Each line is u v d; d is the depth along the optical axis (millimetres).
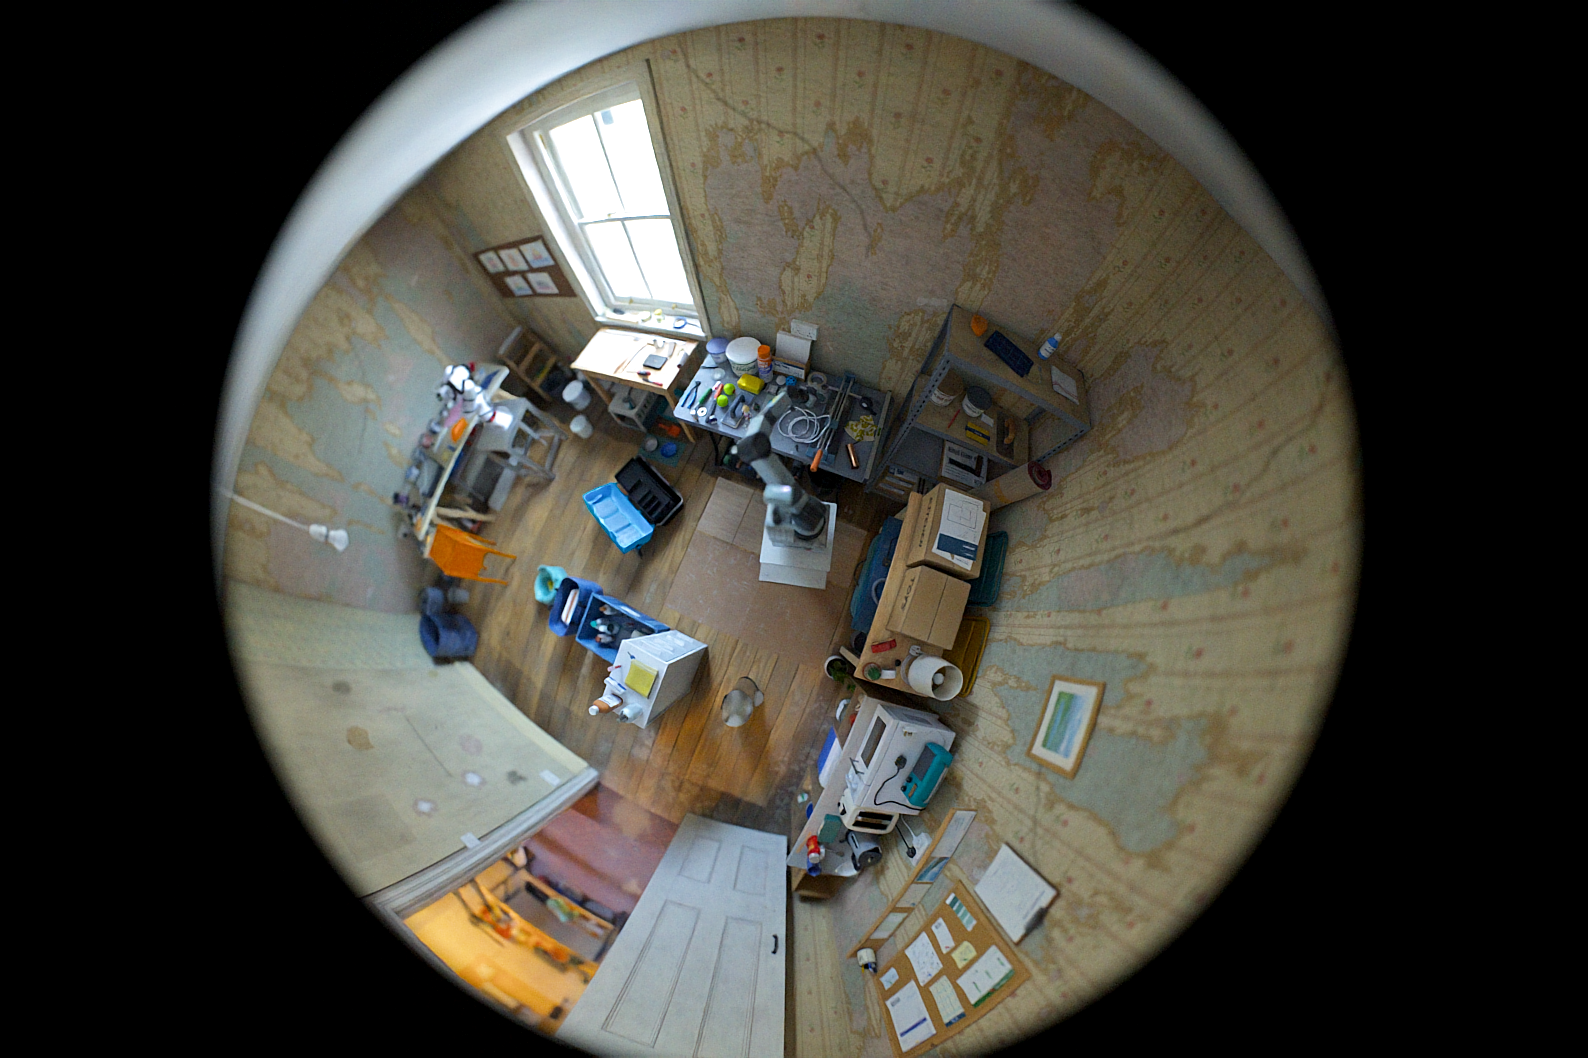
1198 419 433
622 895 1378
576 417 2544
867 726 1377
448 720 1229
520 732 1705
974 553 1347
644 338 2006
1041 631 986
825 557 1669
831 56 351
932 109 444
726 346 1828
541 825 1036
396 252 765
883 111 507
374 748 495
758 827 1726
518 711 1910
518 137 591
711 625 2195
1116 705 507
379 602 1459
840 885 1157
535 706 1945
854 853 1028
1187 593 407
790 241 1142
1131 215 381
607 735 1921
